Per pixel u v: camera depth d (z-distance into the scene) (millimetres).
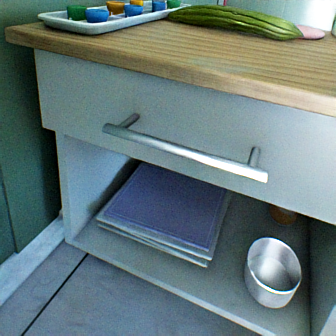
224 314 371
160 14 388
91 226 466
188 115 262
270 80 209
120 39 279
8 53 344
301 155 236
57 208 505
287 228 502
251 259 435
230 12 359
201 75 220
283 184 251
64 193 406
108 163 489
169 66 228
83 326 396
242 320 362
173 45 277
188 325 410
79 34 281
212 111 251
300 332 354
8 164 383
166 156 288
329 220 247
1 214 401
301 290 403
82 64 286
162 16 406
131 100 280
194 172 282
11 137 377
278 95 204
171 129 274
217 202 493
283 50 304
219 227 451
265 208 540
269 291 362
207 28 380
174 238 420
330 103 193
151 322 409
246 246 460
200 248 411
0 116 355
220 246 455
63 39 260
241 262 433
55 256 485
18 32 275
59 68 299
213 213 470
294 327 359
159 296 442
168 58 235
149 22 379
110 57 246
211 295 385
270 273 417
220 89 219
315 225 465
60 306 416
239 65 237
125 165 554
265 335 357
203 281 401
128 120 268
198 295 383
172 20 411
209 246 413
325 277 353
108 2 366
